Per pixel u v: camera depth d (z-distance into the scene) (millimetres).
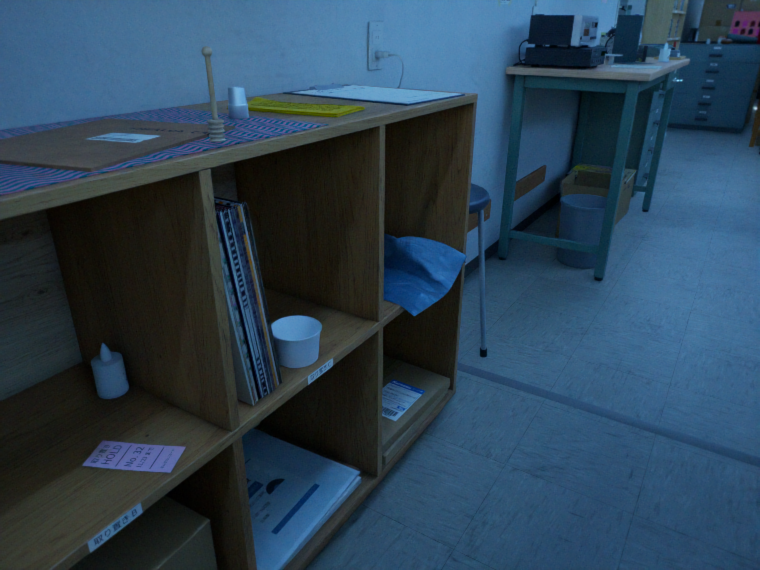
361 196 1039
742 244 2916
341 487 1226
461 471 1415
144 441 798
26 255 864
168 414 854
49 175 557
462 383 1764
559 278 2504
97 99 920
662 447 1502
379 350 1154
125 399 887
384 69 1603
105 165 587
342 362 1217
